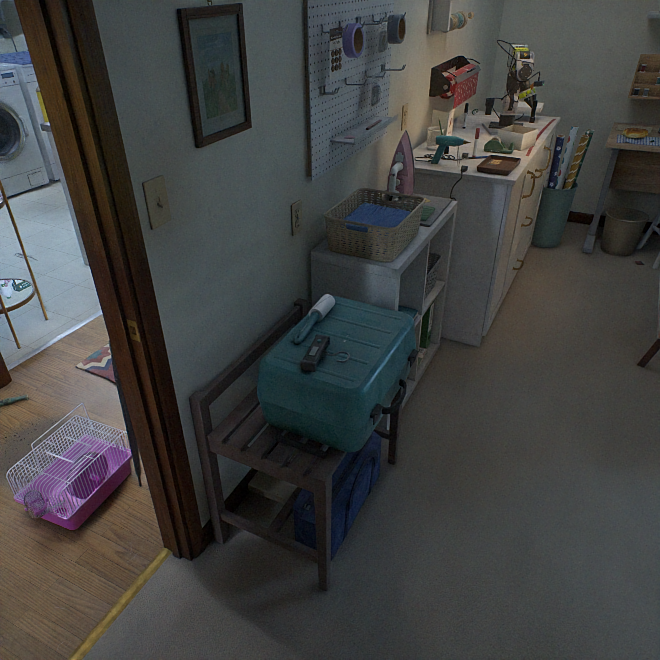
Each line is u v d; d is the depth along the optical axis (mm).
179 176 1381
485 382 2684
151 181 1293
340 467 1970
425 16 2609
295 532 1896
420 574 1843
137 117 1220
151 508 2077
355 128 2139
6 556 1922
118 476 2132
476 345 2936
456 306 2876
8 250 3992
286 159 1811
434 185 2612
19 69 4734
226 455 1682
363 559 1890
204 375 1689
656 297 3351
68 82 1087
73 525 1975
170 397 1543
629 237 3731
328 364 1562
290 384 1537
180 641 1672
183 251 1462
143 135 1247
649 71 3674
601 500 2093
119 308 1358
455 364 2807
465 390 2634
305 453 1592
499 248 2619
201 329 1618
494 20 3749
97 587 1820
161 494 1731
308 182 1982
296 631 1691
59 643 1676
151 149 1278
